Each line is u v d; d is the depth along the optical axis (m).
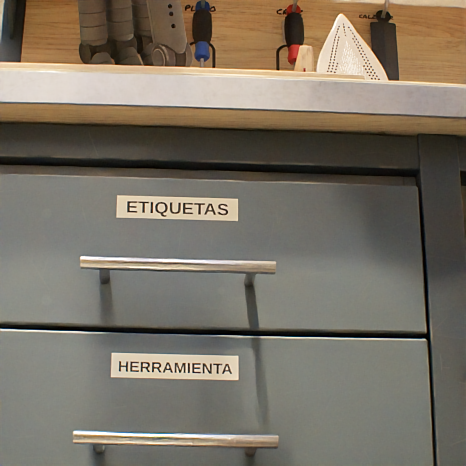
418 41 1.989
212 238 1.147
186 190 1.164
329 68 1.555
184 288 1.127
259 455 1.071
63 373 1.087
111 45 1.500
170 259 1.090
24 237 1.135
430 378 1.122
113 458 1.061
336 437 1.082
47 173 1.181
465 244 1.167
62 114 1.176
